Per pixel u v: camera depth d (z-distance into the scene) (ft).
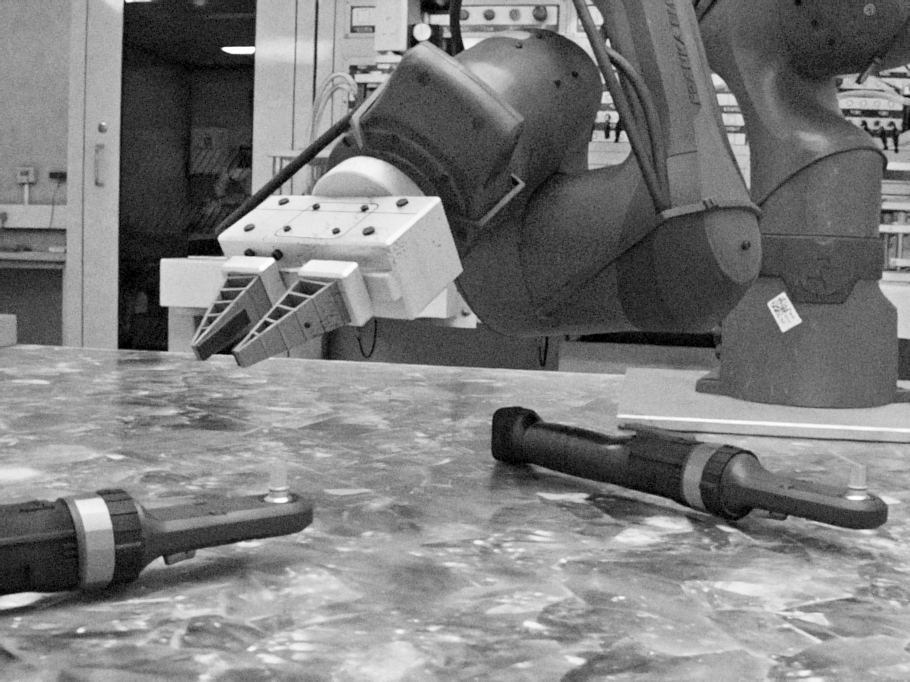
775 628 1.263
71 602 1.269
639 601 1.353
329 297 1.538
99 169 9.567
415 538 1.613
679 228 1.782
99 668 1.079
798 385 2.846
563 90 1.962
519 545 1.593
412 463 2.152
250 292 1.611
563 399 3.095
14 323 4.012
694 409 2.747
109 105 9.500
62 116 18.064
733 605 1.345
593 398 3.133
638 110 1.869
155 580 1.368
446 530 1.663
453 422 2.650
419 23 7.147
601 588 1.402
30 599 1.271
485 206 1.748
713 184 1.826
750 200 1.947
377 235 1.554
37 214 18.100
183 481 1.924
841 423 2.585
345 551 1.533
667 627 1.261
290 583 1.381
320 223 1.651
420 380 3.411
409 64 1.609
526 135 1.882
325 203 1.717
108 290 9.648
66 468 1.988
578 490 1.961
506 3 8.813
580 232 1.890
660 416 2.619
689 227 1.783
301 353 9.377
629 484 1.895
